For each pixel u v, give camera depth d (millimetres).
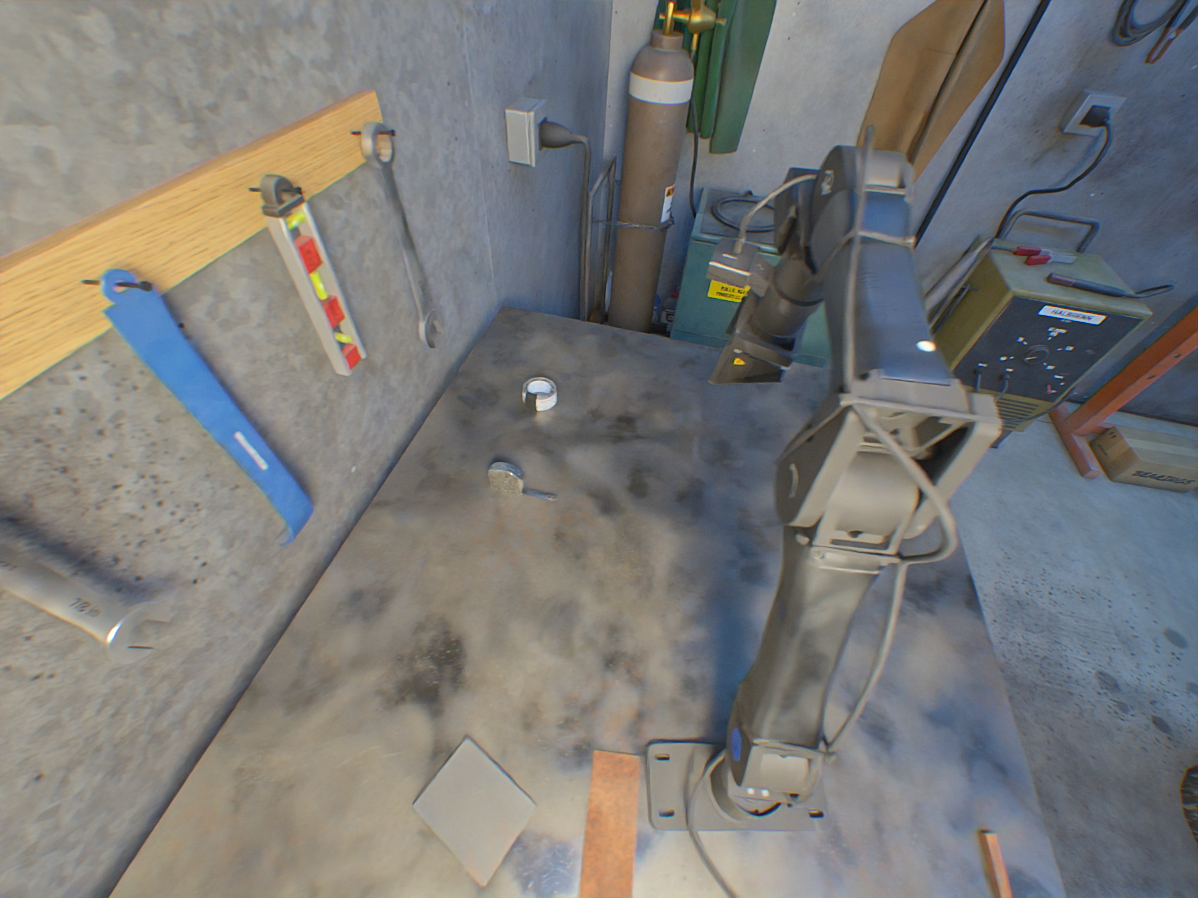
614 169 1706
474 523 698
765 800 459
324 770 499
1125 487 1994
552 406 863
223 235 453
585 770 514
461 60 816
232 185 451
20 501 363
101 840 486
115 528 434
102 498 417
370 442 798
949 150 1729
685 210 2087
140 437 438
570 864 464
